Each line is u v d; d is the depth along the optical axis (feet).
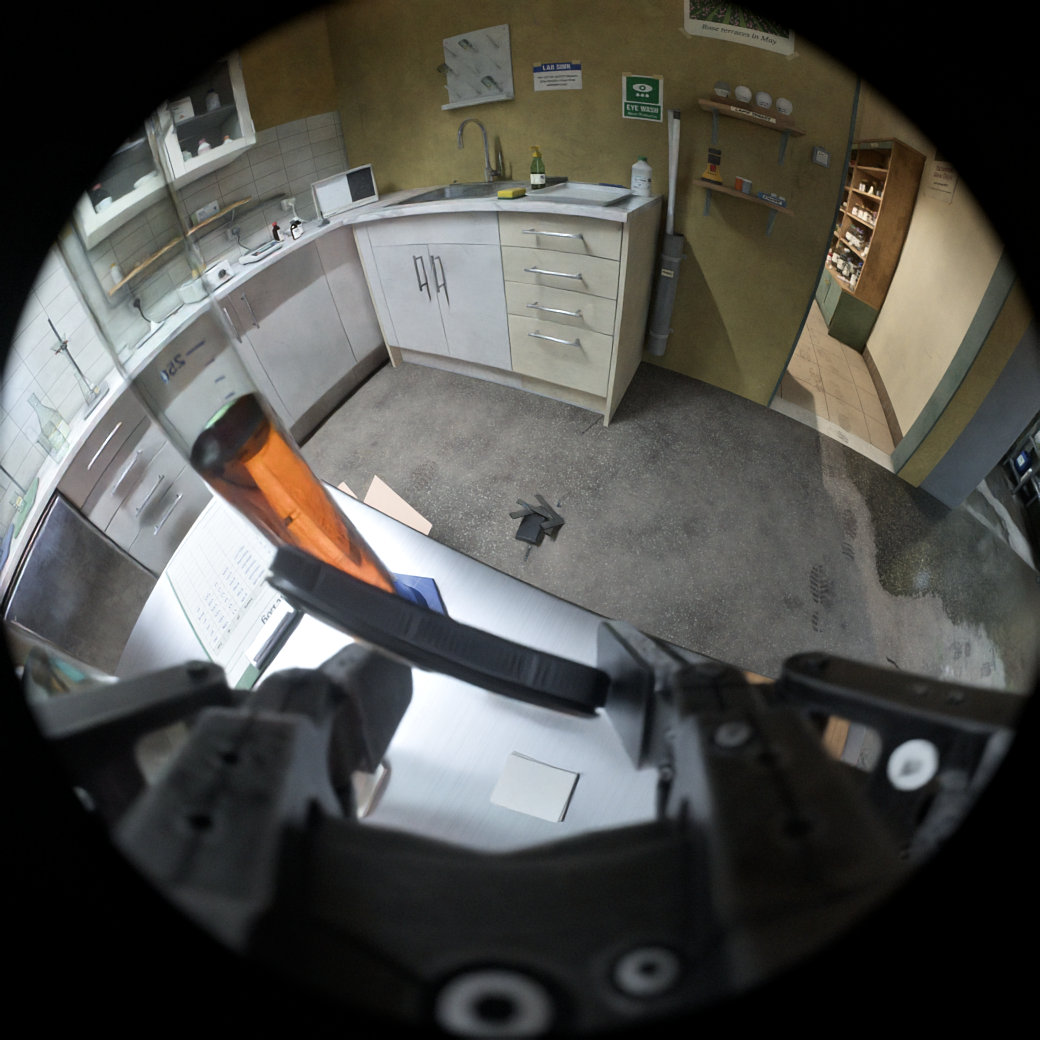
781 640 3.286
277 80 1.893
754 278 3.855
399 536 1.049
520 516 4.107
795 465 4.611
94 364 2.192
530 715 0.767
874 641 3.021
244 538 1.051
